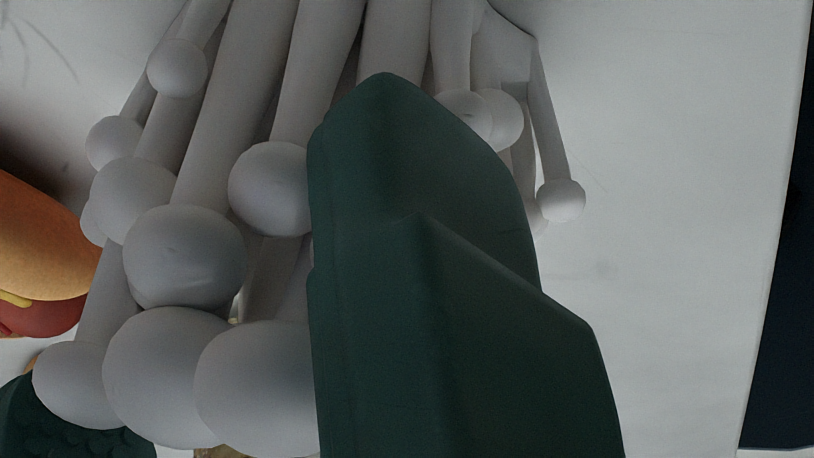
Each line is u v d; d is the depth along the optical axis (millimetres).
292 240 149
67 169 216
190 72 136
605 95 183
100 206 132
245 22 146
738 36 166
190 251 118
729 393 299
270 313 141
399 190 100
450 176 109
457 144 116
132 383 118
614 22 167
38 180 221
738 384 293
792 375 747
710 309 252
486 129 134
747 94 179
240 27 145
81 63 185
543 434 87
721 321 258
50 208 206
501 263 108
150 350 117
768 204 210
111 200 131
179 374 117
